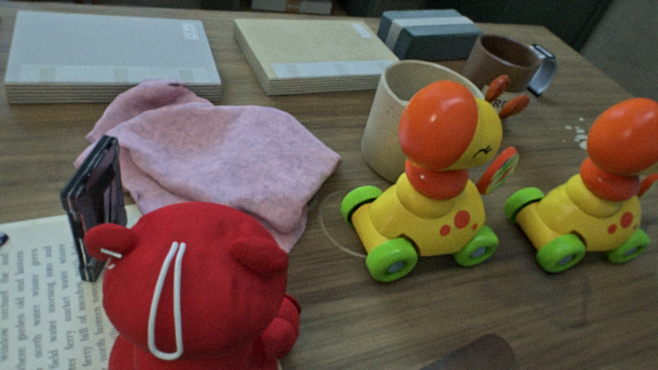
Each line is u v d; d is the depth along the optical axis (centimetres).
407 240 37.6
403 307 37.7
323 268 38.7
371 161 48.7
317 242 40.5
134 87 47.1
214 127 45.3
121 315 19.0
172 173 40.6
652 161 35.8
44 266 33.3
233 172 39.7
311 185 40.6
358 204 41.8
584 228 42.2
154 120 44.5
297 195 38.5
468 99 29.9
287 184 39.2
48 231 35.4
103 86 46.0
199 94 50.1
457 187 34.7
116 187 33.2
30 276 32.5
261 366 26.4
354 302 37.0
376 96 46.4
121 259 19.9
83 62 47.3
